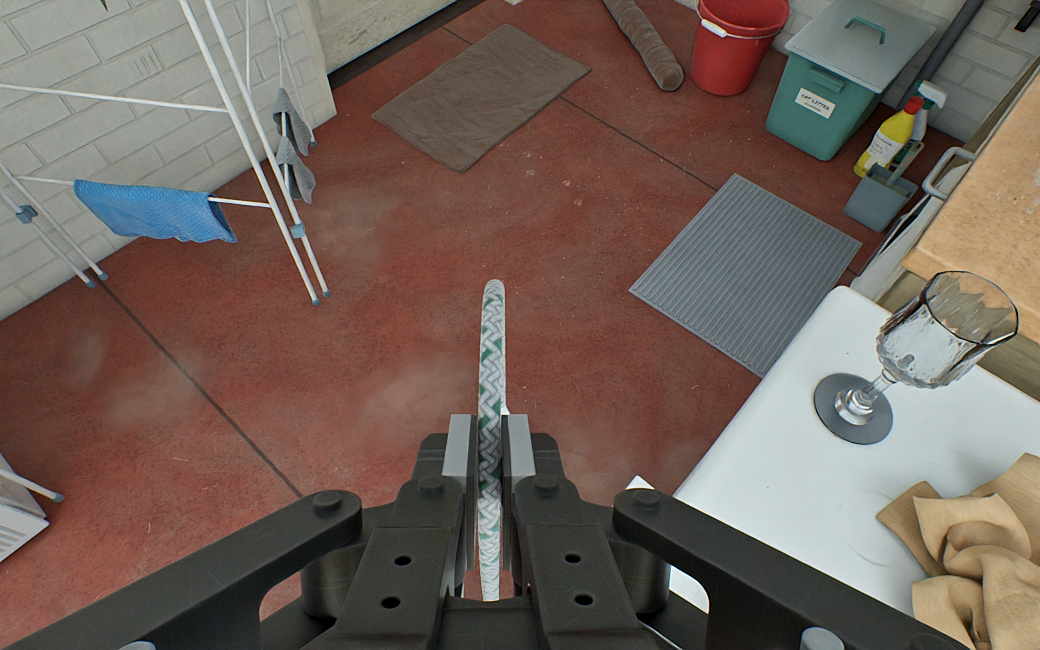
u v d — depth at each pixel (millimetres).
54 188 1449
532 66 2127
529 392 1485
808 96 1820
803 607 87
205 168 1724
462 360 1524
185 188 1713
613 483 1374
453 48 2175
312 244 1697
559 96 2058
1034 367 611
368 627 75
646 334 1581
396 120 1955
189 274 1631
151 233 1384
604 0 2311
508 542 130
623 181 1862
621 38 2240
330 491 114
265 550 98
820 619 85
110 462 1360
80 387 1451
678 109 2044
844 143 1943
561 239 1736
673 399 1487
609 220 1779
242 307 1583
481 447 154
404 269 1663
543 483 118
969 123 1962
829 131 1850
